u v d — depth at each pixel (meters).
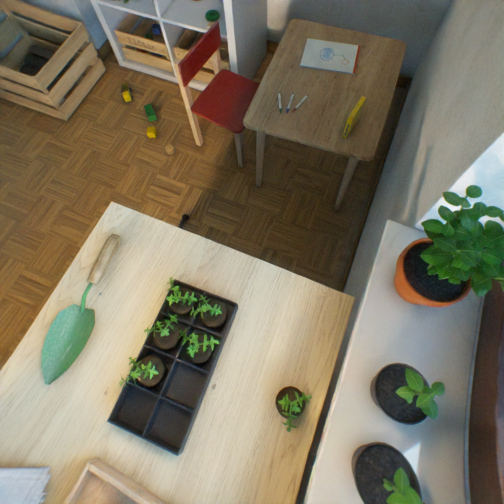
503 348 0.551
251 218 1.666
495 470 0.501
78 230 1.683
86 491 0.627
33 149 1.891
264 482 0.621
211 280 0.771
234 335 0.722
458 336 0.618
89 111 1.980
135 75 2.076
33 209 1.742
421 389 0.464
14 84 1.820
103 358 0.717
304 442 0.642
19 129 1.950
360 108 1.186
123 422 0.661
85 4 1.892
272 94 1.343
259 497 0.613
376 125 1.261
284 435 0.647
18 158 1.871
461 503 0.535
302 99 1.316
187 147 1.851
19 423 0.679
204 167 1.796
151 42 1.866
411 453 0.554
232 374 0.693
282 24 1.916
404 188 0.951
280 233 1.627
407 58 1.798
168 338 0.676
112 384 0.696
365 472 0.494
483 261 0.456
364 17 1.709
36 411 0.685
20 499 0.617
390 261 0.677
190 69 1.444
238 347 0.712
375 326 0.631
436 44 1.417
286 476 0.623
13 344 1.483
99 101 2.007
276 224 1.647
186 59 1.392
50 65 1.737
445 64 1.037
